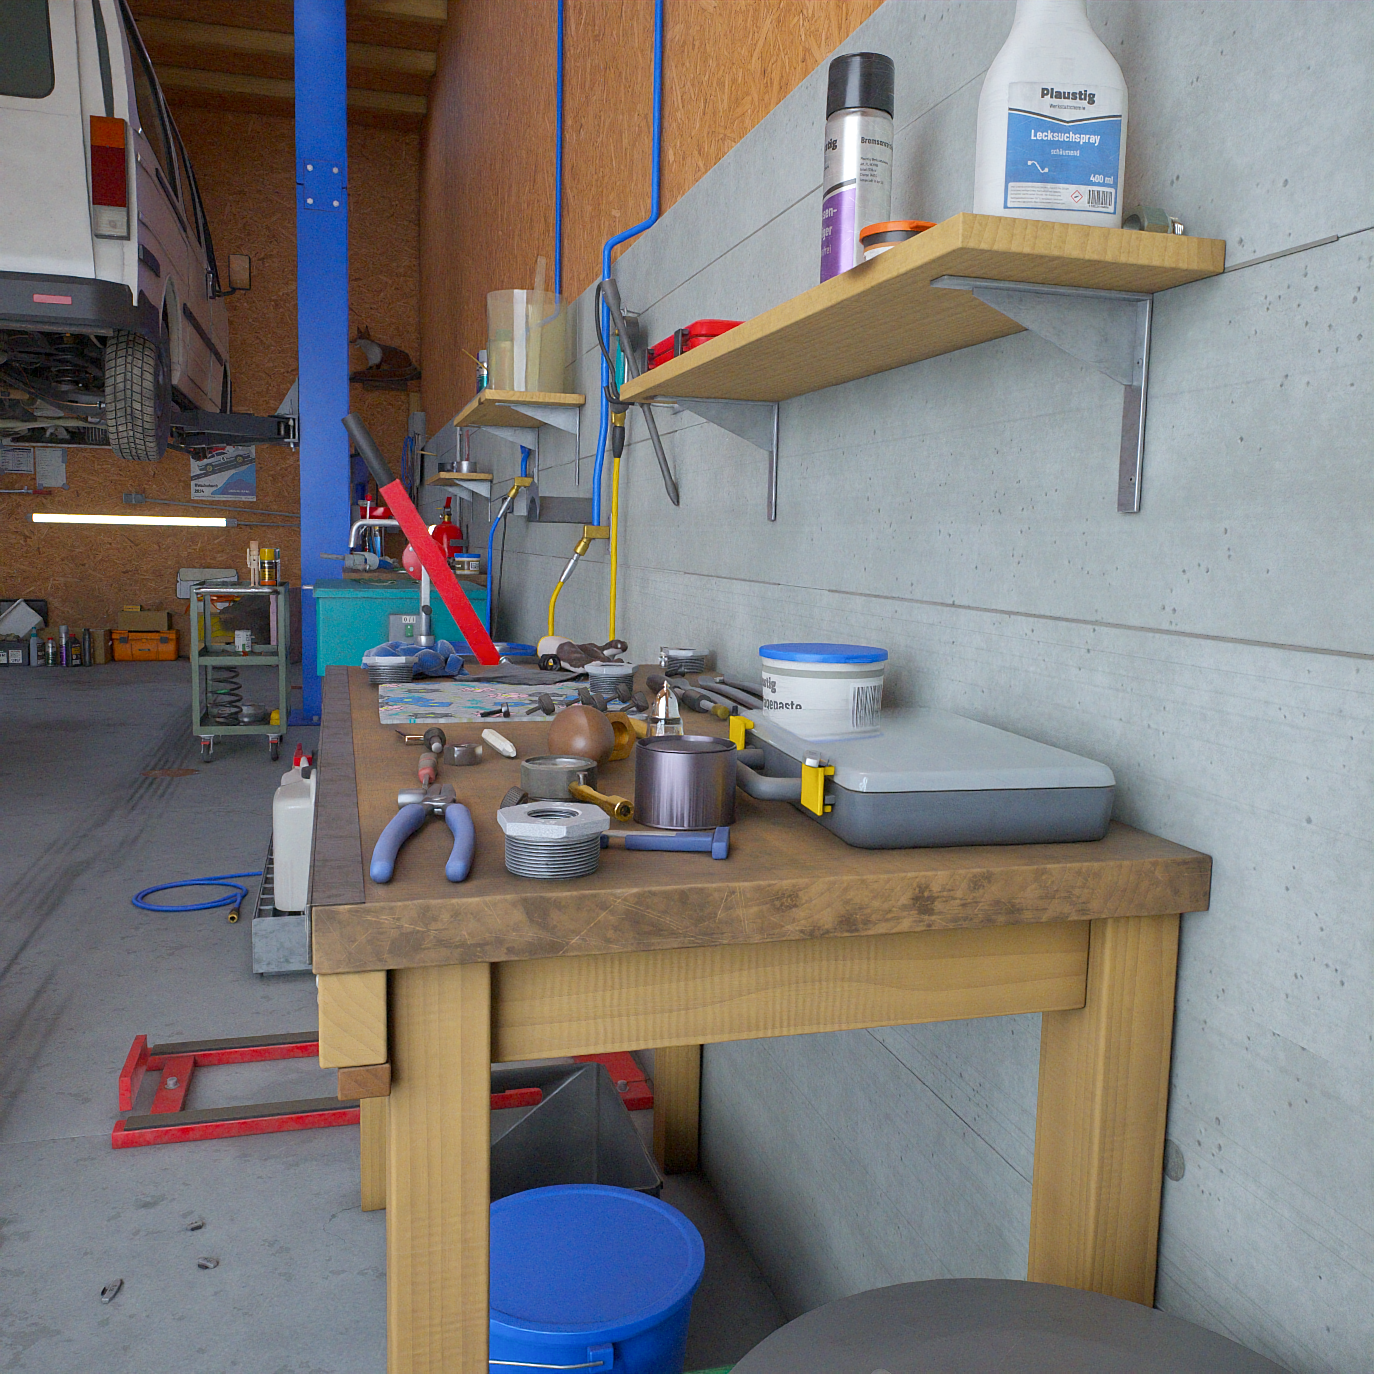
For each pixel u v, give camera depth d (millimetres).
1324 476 767
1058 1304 785
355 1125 2238
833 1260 1547
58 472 9733
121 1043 2568
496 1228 1459
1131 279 877
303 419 6708
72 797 4866
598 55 3328
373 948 711
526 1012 782
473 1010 752
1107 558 984
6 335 5126
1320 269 769
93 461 9794
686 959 808
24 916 3382
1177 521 902
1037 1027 1089
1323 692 769
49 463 9708
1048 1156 949
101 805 4739
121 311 4759
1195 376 882
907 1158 1341
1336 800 760
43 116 4623
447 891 735
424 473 8570
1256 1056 828
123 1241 1859
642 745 947
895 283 909
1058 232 811
